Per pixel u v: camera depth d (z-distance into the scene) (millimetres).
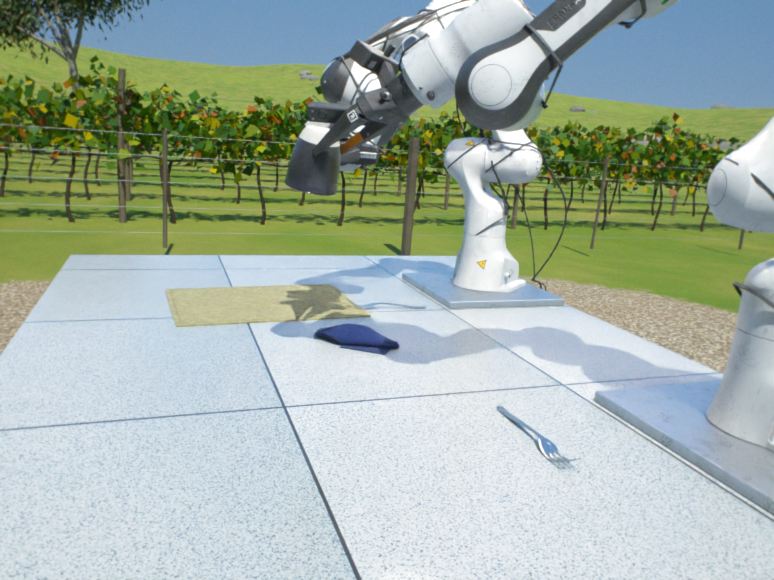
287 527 626
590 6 729
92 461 723
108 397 893
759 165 784
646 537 651
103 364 1013
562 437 865
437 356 1159
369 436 828
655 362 1211
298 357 1104
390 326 1326
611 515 686
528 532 645
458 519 659
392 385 1007
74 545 579
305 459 759
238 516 638
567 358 1198
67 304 1326
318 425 850
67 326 1186
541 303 1586
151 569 554
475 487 723
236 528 619
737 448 829
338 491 695
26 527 600
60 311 1275
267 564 570
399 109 911
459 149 1613
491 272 1630
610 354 1241
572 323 1448
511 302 1555
